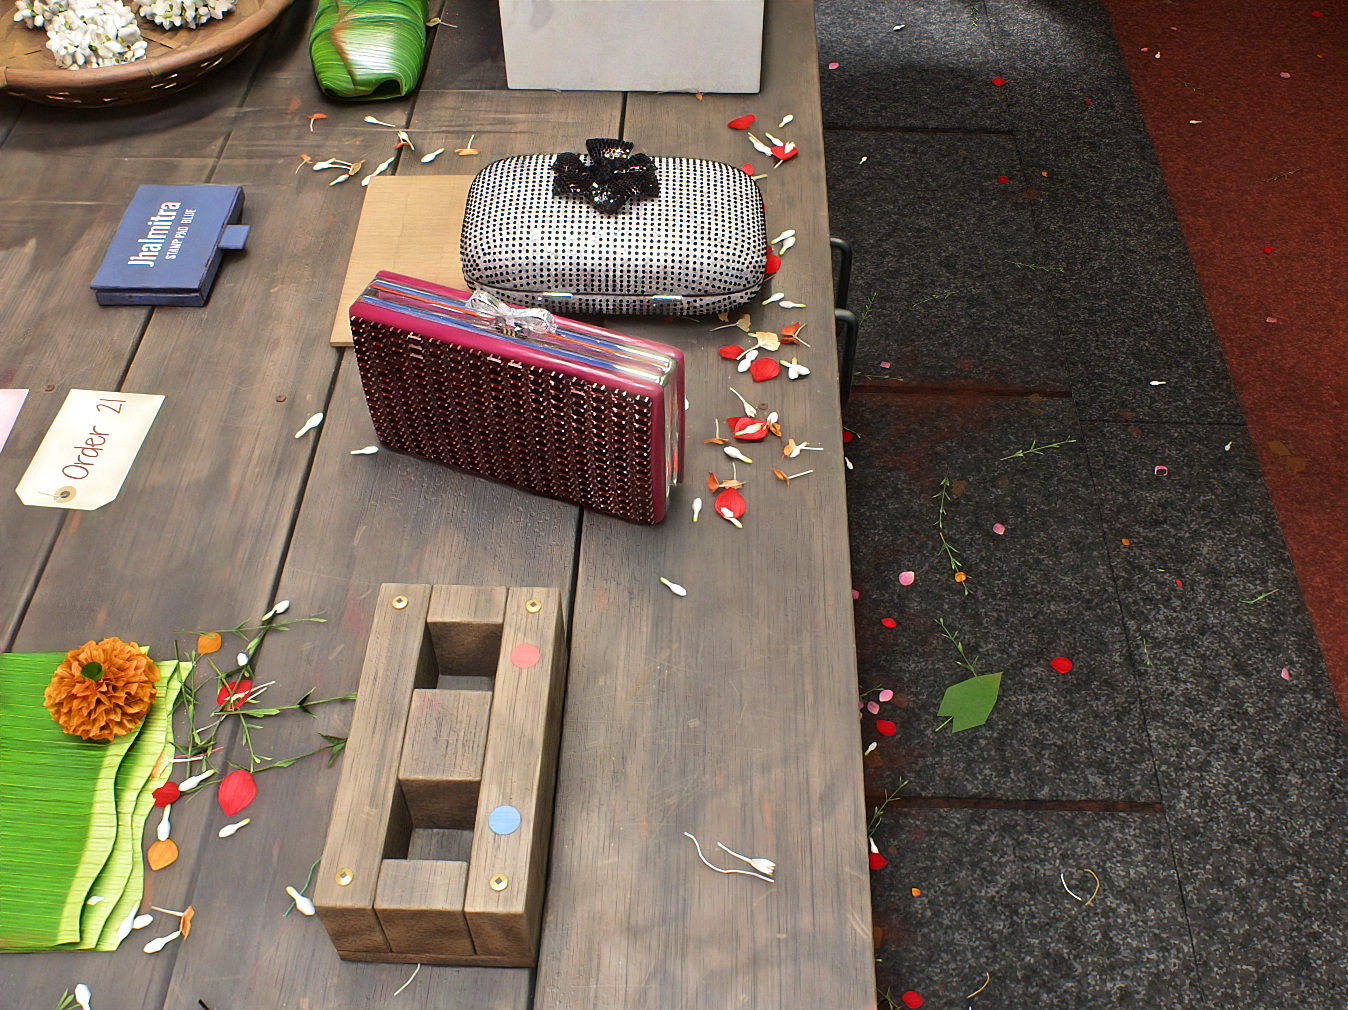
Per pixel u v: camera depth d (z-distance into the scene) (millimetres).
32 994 595
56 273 919
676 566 755
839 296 1188
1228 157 2223
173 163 1001
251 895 627
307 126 1033
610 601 739
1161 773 1473
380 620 654
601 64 1044
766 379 849
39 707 687
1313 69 2401
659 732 685
